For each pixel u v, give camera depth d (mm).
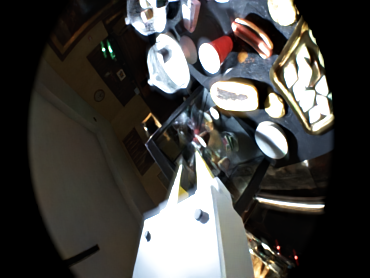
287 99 219
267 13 150
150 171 3181
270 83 260
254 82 311
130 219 1890
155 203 2926
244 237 62
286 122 270
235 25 217
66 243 517
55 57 1163
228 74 390
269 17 152
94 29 1609
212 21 292
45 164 716
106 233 1151
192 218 56
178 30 392
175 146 3337
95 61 2077
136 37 2129
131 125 3629
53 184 738
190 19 306
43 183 582
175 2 336
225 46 272
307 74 126
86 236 825
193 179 3048
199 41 398
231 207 71
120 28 1758
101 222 1202
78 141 1711
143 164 3231
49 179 702
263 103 323
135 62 2563
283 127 290
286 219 1371
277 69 211
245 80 339
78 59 1700
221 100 441
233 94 372
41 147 724
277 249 1115
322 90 107
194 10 285
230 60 342
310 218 809
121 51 2062
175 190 121
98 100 2817
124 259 1087
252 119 413
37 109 776
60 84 1432
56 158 965
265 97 303
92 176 1625
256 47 215
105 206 1500
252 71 294
